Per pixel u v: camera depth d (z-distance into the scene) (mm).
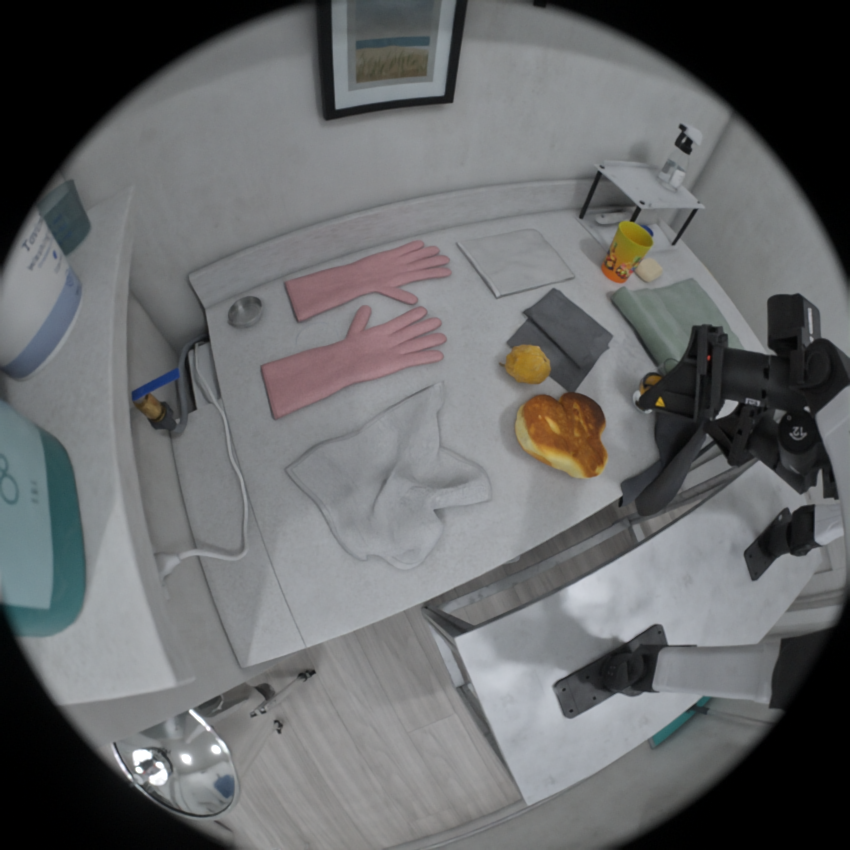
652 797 696
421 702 1214
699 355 330
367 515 534
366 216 663
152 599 146
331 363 627
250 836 892
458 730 1177
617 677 419
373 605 515
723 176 764
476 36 373
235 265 623
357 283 690
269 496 559
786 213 622
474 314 694
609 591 534
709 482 907
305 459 572
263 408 608
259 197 537
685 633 507
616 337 701
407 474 553
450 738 1163
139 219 442
